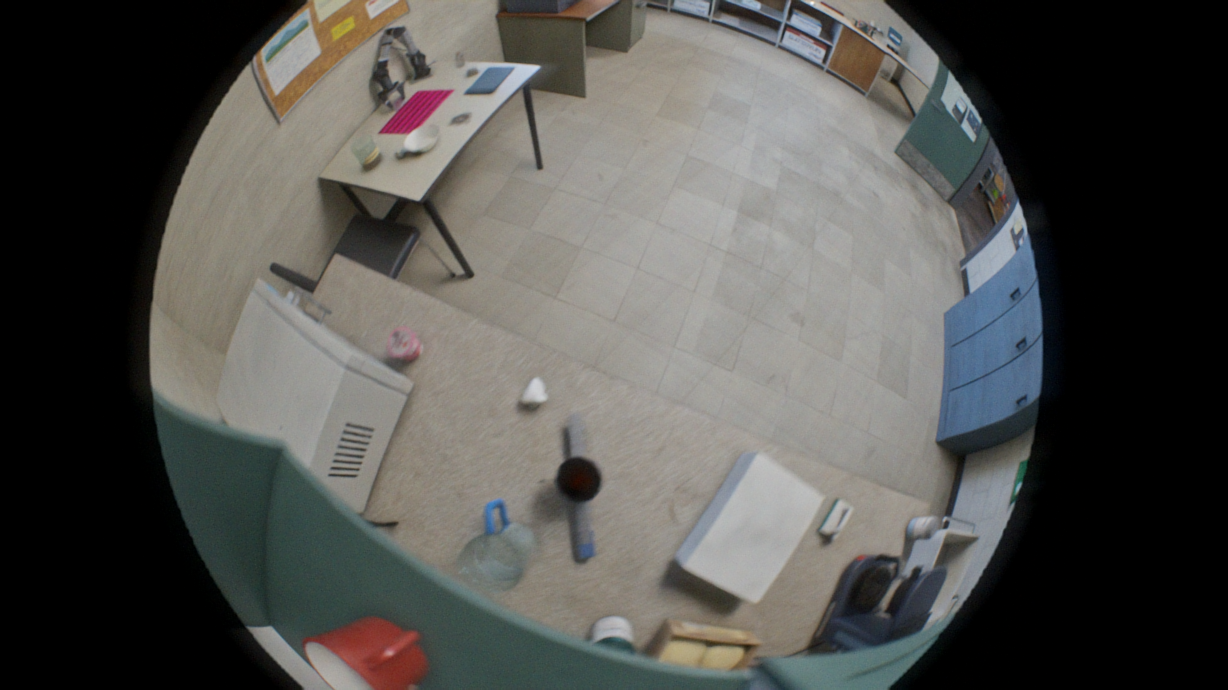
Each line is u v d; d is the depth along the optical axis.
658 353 1.767
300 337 0.554
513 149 2.153
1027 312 0.647
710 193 2.040
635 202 2.014
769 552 0.610
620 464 0.756
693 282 1.871
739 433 0.770
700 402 1.700
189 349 0.630
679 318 1.816
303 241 1.360
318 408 0.517
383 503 0.722
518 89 1.354
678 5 2.799
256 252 1.064
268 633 0.143
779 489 0.647
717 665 0.557
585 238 1.945
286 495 0.235
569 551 0.703
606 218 1.982
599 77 2.399
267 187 0.972
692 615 0.651
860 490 0.716
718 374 1.736
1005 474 0.785
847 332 1.793
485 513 0.580
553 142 2.165
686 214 1.992
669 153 2.133
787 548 0.610
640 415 0.784
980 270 1.617
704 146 2.161
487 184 2.069
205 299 0.791
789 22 2.311
